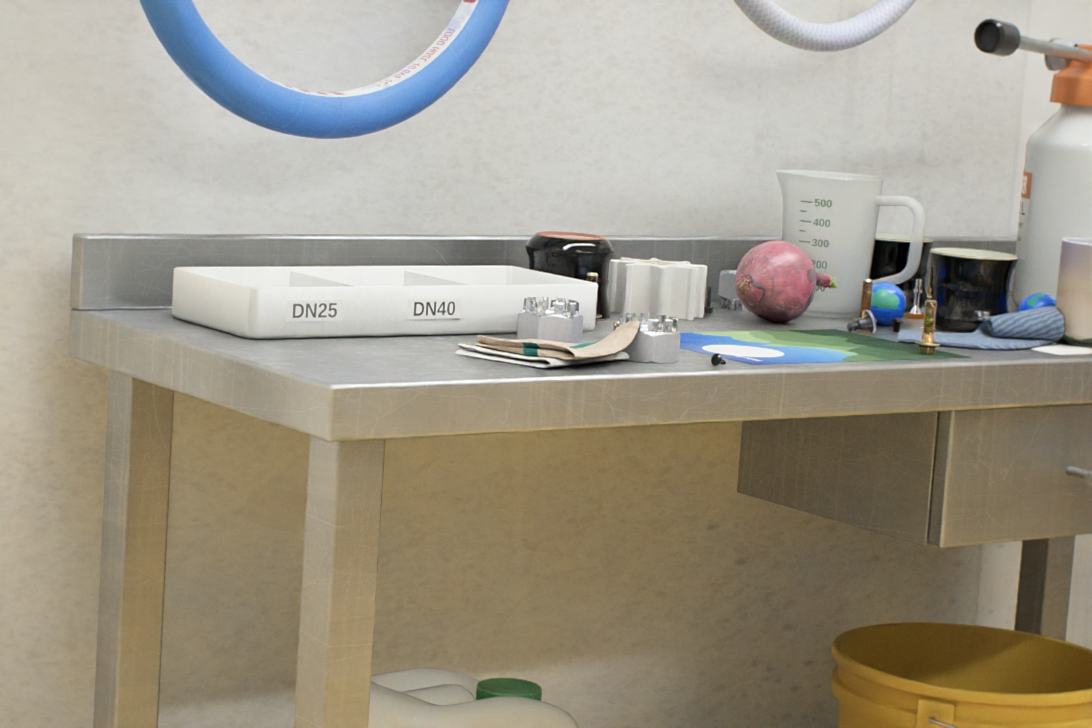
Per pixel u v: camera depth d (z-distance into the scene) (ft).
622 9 8.062
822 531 8.879
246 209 7.393
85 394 7.184
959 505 7.294
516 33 7.844
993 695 7.796
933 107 8.891
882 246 8.120
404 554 7.885
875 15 8.282
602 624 8.375
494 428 6.193
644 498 8.400
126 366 6.694
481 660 8.113
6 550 7.114
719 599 8.651
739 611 8.711
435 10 7.665
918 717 7.855
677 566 8.524
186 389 6.444
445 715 8.063
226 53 6.861
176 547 7.422
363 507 6.108
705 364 6.680
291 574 7.660
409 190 7.704
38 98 6.974
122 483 6.906
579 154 8.047
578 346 6.626
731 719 8.761
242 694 7.622
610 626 8.396
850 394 6.849
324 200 7.539
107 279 6.934
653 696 8.545
